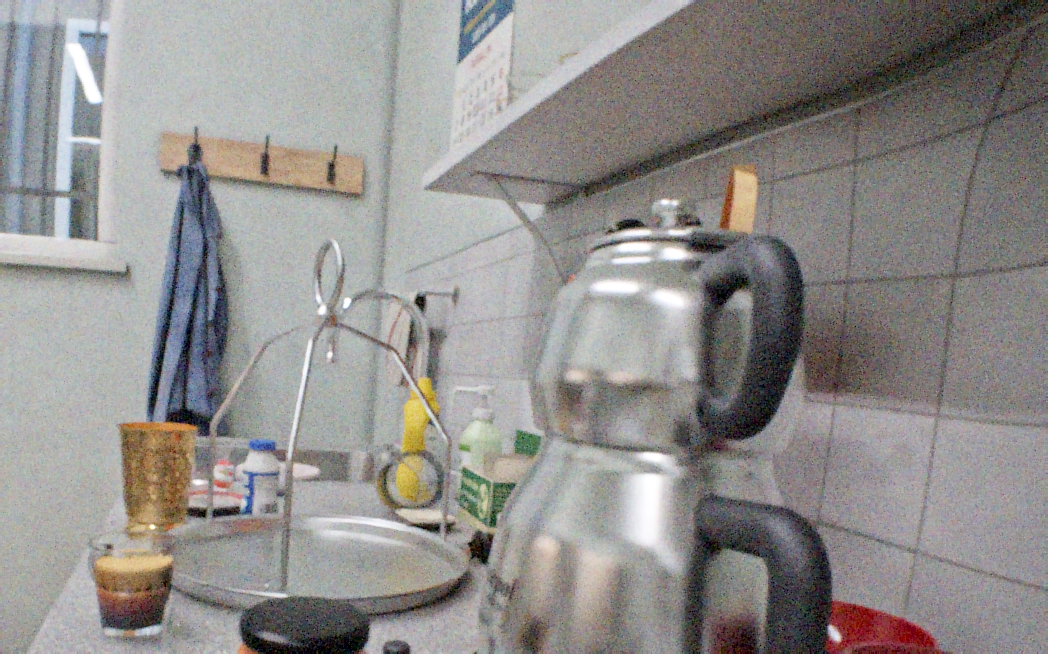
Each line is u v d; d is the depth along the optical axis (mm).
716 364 318
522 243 1164
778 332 265
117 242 1940
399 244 1938
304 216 2040
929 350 484
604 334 338
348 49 1991
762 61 531
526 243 1150
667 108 667
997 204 438
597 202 944
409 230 1846
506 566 381
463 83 1468
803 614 259
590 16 974
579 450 360
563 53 1055
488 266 1301
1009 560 425
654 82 608
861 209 541
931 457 483
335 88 2001
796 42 490
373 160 2058
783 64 529
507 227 1246
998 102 445
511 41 1234
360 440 2186
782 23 466
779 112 636
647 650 327
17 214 3448
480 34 1377
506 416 1202
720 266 305
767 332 268
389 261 2038
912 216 494
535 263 1116
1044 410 410
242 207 1998
